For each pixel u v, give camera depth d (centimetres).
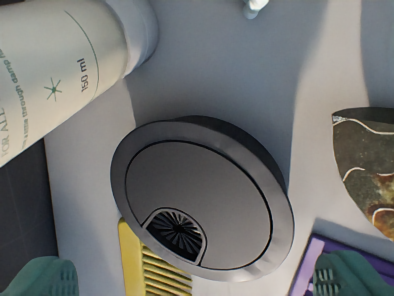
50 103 12.8
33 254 28.3
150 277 26.6
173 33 17.5
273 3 15.2
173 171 18.4
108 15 14.9
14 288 9.2
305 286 21.5
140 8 16.6
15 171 23.7
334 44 15.0
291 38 15.5
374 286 8.8
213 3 16.1
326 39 15.0
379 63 14.7
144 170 19.1
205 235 19.8
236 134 17.9
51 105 12.9
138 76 19.4
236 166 16.7
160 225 21.6
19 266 27.3
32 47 12.0
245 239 18.7
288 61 16.0
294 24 15.2
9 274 26.5
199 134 16.8
